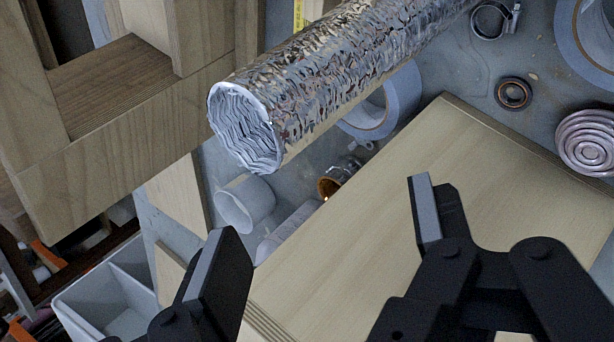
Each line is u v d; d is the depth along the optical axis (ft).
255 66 0.915
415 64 1.868
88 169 2.055
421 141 1.693
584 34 1.374
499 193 1.607
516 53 1.636
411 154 1.653
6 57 1.585
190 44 2.129
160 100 2.160
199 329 0.507
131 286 8.698
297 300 1.305
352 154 2.357
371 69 1.017
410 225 1.489
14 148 1.762
